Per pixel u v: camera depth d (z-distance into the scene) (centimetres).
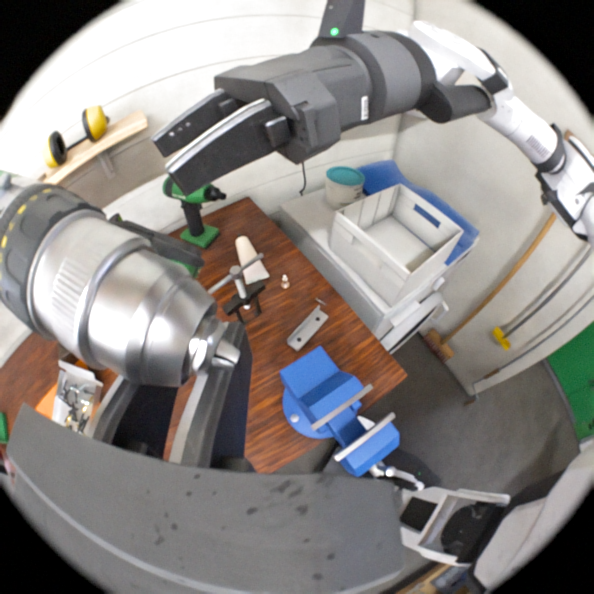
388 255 51.7
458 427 115.9
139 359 5.2
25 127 14.4
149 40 21.6
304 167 80.6
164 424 7.5
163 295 5.5
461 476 98.8
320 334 52.2
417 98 12.9
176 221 68.3
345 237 61.1
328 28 8.8
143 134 42.2
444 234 63.8
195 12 20.2
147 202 57.3
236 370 7.6
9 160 16.0
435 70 10.7
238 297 45.9
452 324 119.3
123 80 27.1
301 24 34.4
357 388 33.2
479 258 86.9
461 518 26.3
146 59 26.0
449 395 127.0
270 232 67.6
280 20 31.5
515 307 77.8
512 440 103.9
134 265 5.5
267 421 43.0
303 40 39.8
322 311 55.0
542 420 105.2
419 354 141.8
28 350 46.3
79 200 5.6
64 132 26.0
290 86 8.4
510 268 73.9
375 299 62.4
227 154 10.8
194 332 6.2
